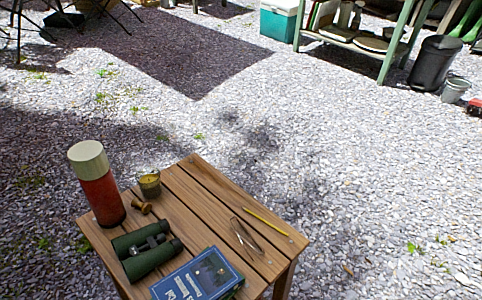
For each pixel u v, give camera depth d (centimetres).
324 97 245.9
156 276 74.7
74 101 231.6
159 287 67.9
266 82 263.7
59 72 263.8
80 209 157.1
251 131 208.8
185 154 189.7
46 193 163.2
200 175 100.8
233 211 90.6
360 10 283.4
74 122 210.7
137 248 76.2
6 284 128.9
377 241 147.8
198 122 217.2
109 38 325.2
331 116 225.0
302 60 298.7
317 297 126.7
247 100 238.9
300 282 130.3
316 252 141.3
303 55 305.2
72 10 383.1
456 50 234.6
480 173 185.7
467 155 196.3
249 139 204.1
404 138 208.3
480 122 222.8
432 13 359.8
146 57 293.6
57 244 141.0
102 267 132.7
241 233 84.5
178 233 84.0
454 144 204.1
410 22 369.3
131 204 88.3
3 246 141.9
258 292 72.5
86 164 69.4
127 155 186.8
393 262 139.7
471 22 372.3
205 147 195.0
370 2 433.4
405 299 127.8
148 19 370.3
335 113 229.7
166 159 185.7
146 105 230.6
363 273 135.3
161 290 67.5
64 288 126.8
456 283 133.8
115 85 249.6
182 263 77.4
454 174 183.9
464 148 202.8
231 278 69.9
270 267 77.3
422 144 203.3
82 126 208.2
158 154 190.1
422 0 352.9
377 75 278.5
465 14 334.9
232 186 97.5
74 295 125.3
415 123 221.1
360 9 282.9
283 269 77.2
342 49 318.8
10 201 160.3
